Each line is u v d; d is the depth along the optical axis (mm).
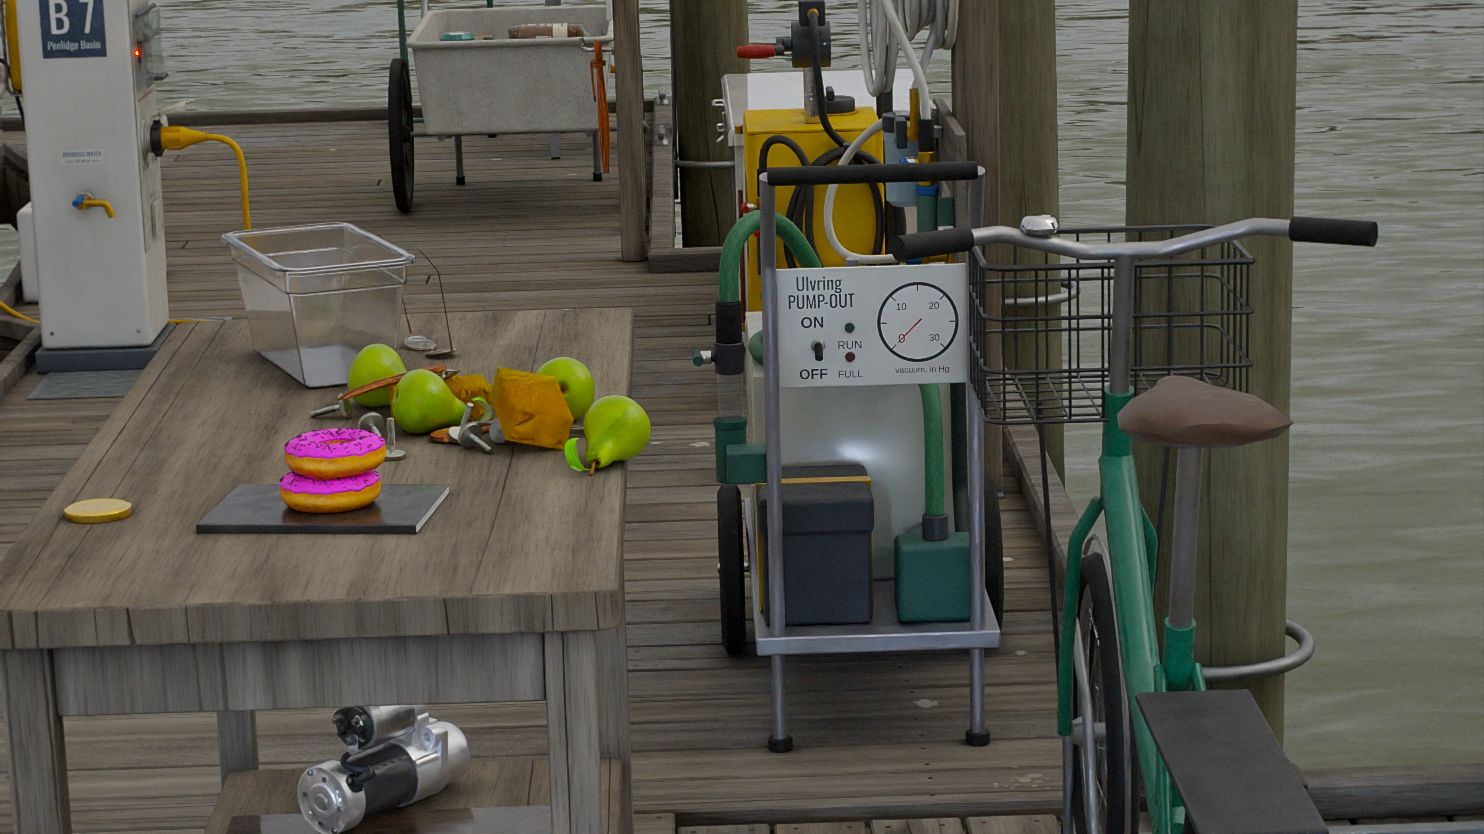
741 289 7989
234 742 4483
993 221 6686
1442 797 4865
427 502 3378
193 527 3342
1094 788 4430
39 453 7423
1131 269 4125
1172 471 5722
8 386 8082
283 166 11694
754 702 5499
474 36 10906
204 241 10169
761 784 5091
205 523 3319
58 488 3520
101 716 5520
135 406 3908
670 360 8231
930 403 5214
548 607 3073
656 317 8786
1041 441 4371
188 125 12833
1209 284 5632
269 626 3070
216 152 12078
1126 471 4233
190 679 3122
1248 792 3338
